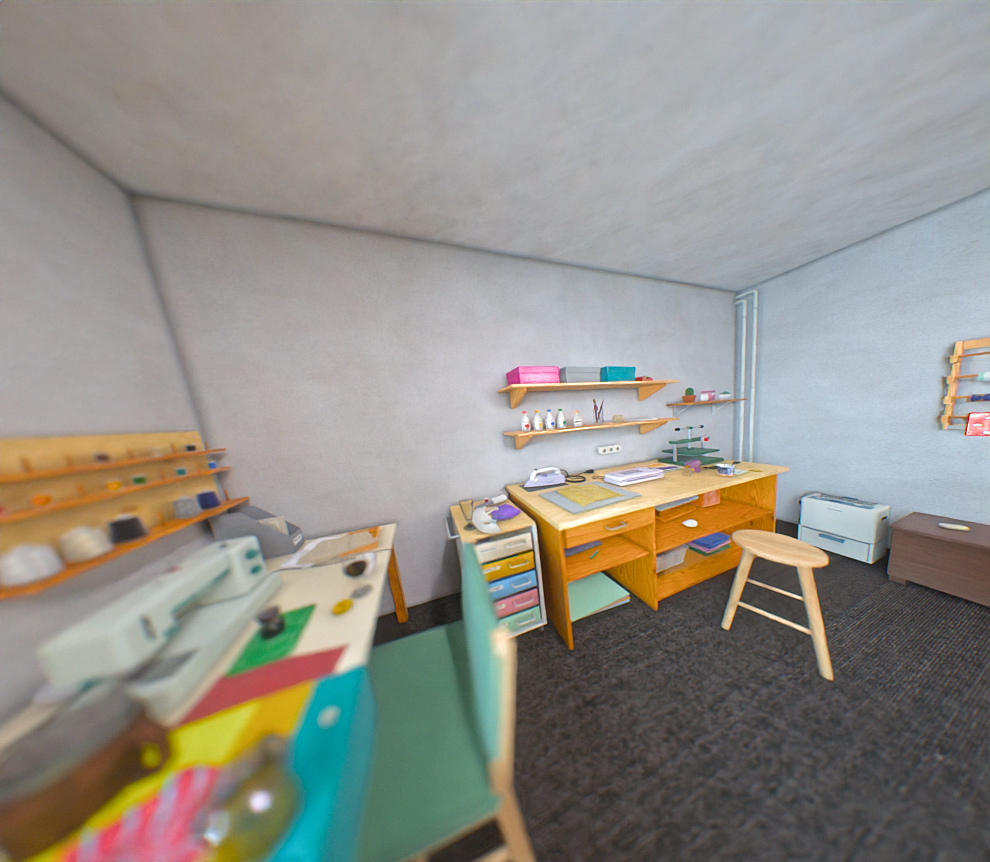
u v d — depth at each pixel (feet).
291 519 3.804
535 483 4.685
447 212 3.521
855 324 5.151
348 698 1.540
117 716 1.184
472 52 2.003
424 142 2.621
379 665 2.372
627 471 4.749
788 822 1.967
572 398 5.346
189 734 1.417
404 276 3.996
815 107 2.565
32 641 1.711
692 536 4.350
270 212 3.313
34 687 1.686
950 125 2.843
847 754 2.312
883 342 4.884
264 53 1.927
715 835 1.933
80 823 1.076
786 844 1.871
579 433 5.504
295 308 3.558
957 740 2.350
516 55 2.038
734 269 5.634
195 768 1.238
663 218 3.936
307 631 2.088
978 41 2.159
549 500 3.917
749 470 4.780
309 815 1.084
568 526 3.125
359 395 3.949
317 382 3.739
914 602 3.887
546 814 2.095
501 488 4.981
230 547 2.334
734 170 3.203
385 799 1.512
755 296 6.418
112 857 0.986
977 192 3.879
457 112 2.386
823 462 5.886
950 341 4.282
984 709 2.558
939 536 3.844
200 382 3.293
